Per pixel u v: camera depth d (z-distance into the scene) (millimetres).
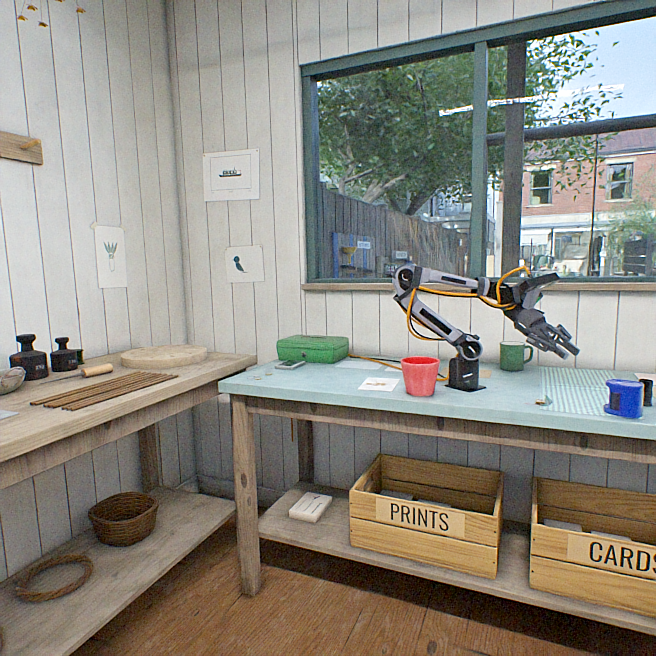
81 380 1436
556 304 1631
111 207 1867
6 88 1485
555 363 1659
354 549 1549
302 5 1847
